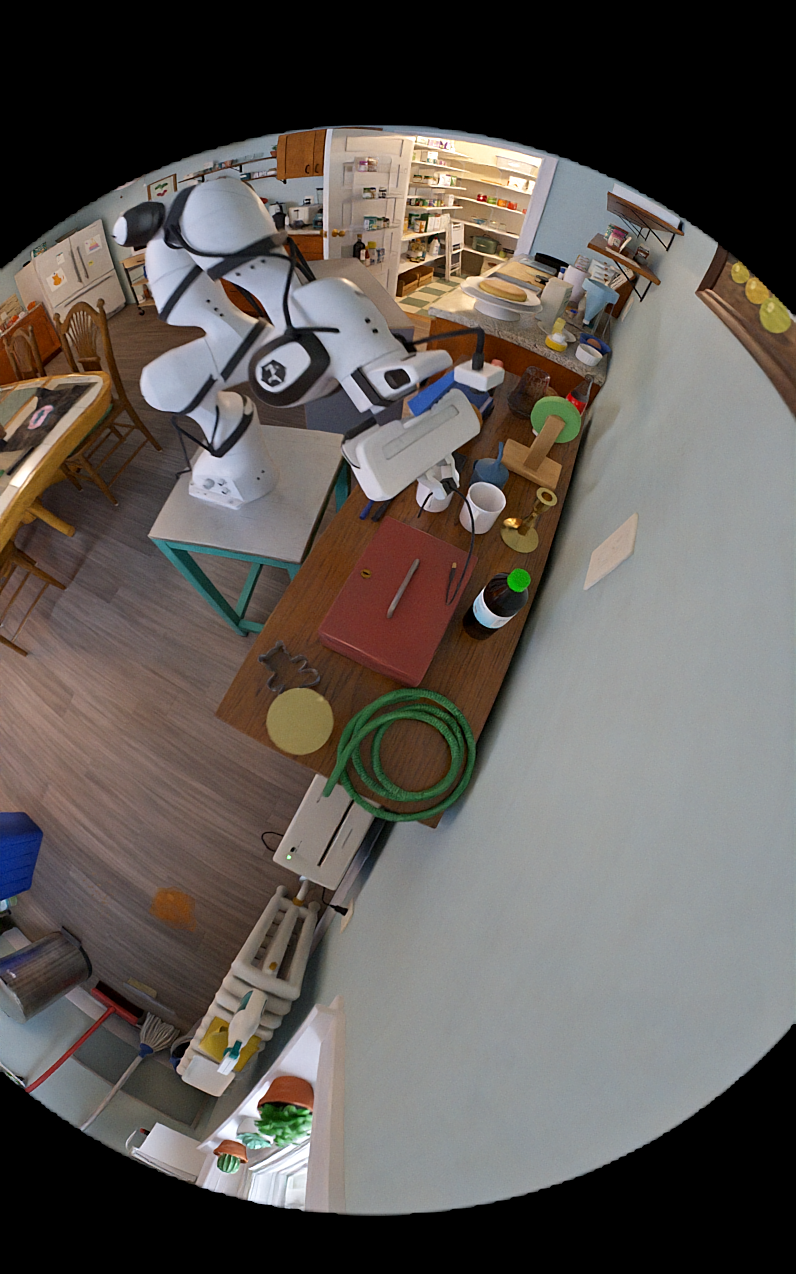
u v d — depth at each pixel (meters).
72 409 0.900
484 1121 0.115
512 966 0.243
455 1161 0.083
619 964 0.149
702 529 0.254
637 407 0.508
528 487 0.765
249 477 0.711
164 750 1.392
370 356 0.310
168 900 1.247
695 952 0.106
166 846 1.303
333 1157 0.142
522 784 0.437
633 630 0.337
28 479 0.820
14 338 0.791
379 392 0.335
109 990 1.053
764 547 0.165
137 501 1.651
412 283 2.233
